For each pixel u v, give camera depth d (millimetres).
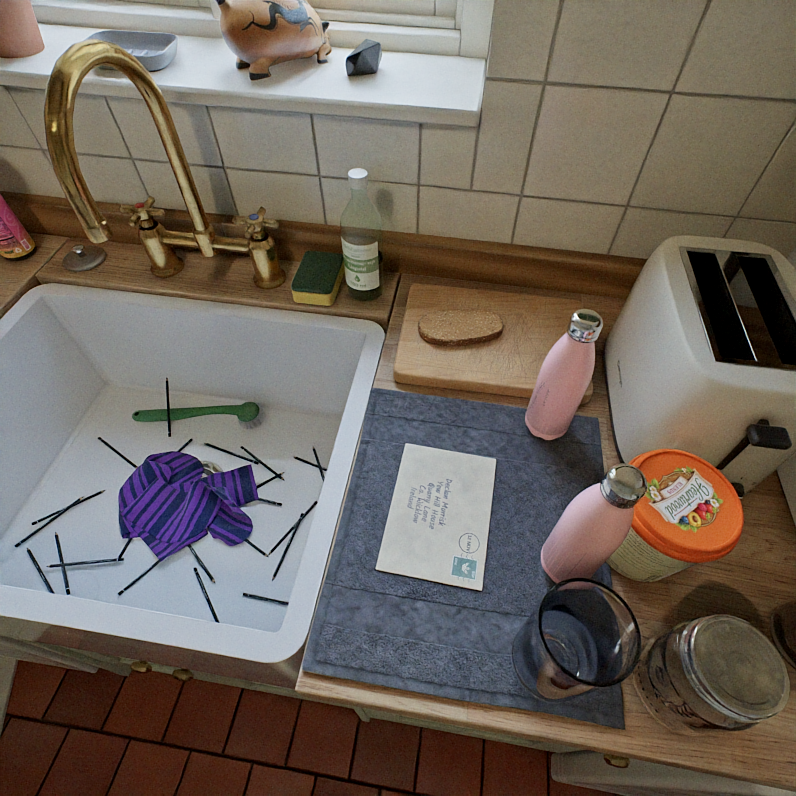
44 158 807
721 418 479
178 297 814
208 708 1227
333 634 495
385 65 720
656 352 537
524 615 508
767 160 641
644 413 554
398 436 638
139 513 809
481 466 610
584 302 802
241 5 623
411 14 756
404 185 748
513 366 689
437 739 1195
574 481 602
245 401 967
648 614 514
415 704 463
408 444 628
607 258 777
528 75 607
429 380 681
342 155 725
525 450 628
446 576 529
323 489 607
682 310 517
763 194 675
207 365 898
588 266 775
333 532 575
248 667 554
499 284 826
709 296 577
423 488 591
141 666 813
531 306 763
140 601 743
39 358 824
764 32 541
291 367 865
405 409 664
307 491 856
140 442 911
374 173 740
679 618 512
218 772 1152
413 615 507
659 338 535
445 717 458
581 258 776
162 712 1222
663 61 575
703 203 698
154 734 1195
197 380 940
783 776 436
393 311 783
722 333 540
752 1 523
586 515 422
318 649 487
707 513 462
